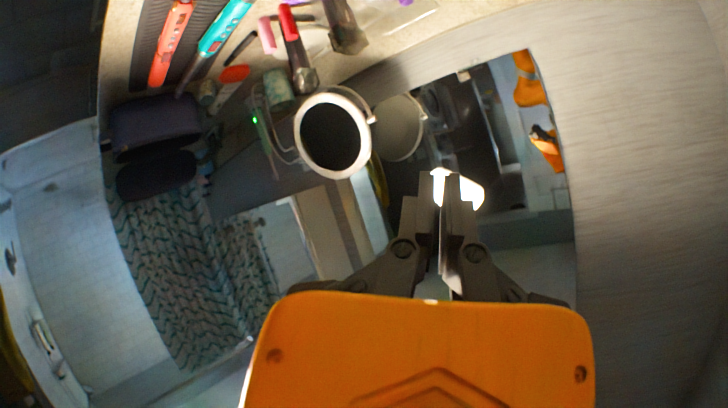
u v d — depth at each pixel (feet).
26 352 1.365
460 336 0.214
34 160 2.915
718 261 0.670
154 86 1.308
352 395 0.189
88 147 4.322
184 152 2.086
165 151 1.905
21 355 1.178
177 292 4.105
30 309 2.205
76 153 4.038
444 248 0.367
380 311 0.240
